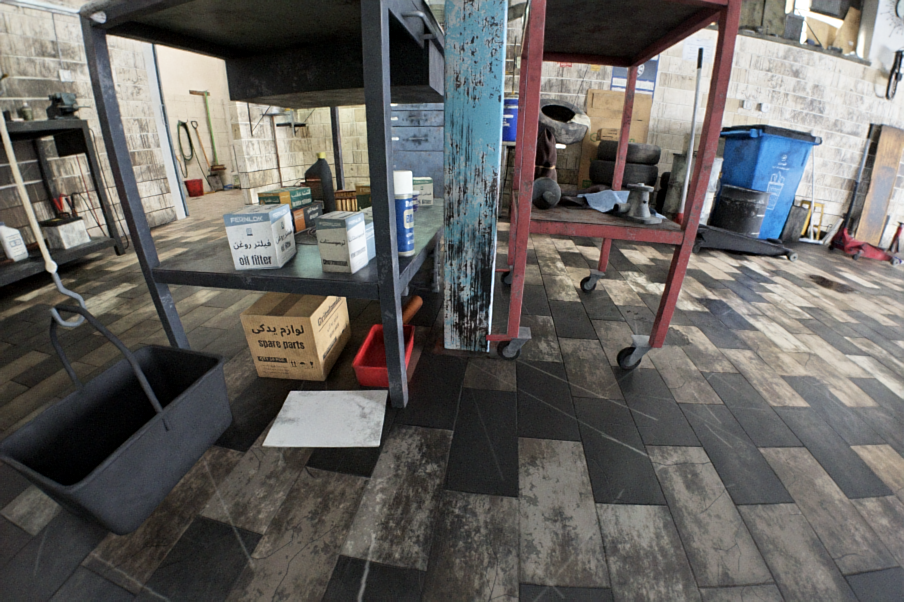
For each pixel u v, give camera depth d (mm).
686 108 2779
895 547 402
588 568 461
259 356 838
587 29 835
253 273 689
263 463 620
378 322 1168
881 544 414
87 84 1881
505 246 2082
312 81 880
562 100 2920
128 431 622
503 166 2733
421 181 1423
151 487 487
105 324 1081
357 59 844
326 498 564
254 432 691
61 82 1700
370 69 484
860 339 1082
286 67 868
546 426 743
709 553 462
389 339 704
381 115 514
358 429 717
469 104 723
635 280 1604
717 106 601
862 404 748
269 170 2938
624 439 702
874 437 637
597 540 502
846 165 2693
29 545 385
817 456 612
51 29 1537
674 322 1207
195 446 594
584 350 1030
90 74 518
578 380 895
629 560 467
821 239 2966
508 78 2898
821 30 2382
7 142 315
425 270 1274
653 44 868
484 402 814
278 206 725
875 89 2327
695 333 1132
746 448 656
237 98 919
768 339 1091
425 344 1048
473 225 846
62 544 404
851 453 605
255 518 514
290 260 769
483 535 515
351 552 480
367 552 482
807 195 2900
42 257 1447
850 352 997
